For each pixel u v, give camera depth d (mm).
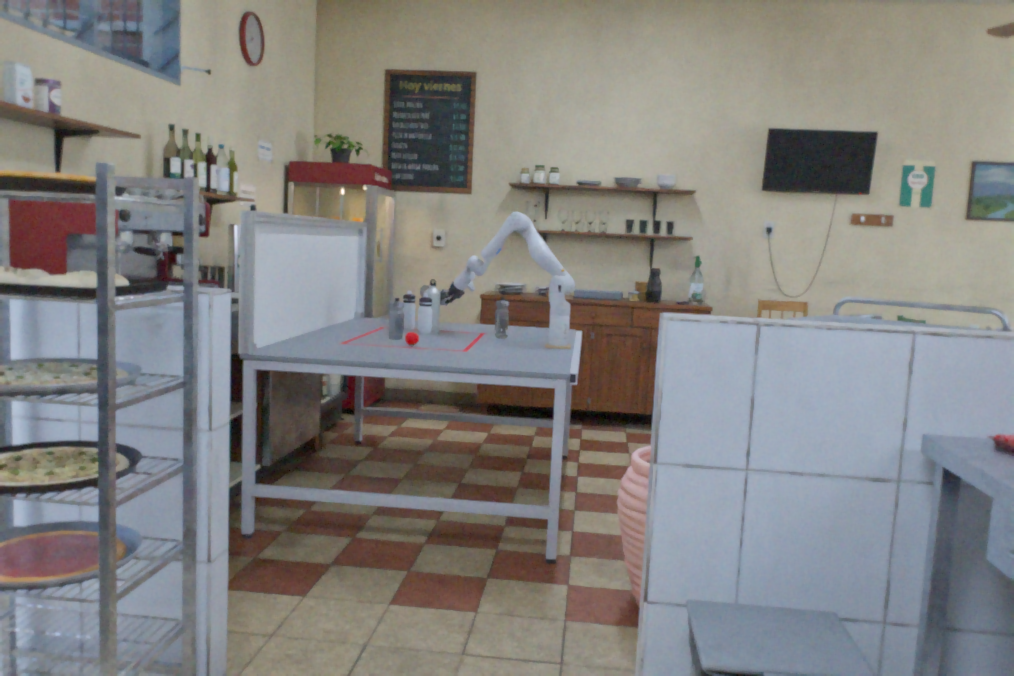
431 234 6323
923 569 1903
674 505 1948
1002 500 1469
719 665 1605
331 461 4691
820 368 1880
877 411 1877
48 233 2899
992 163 5842
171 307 2026
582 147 6138
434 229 6278
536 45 6095
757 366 1894
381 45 6212
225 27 4778
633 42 6022
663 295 6190
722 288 6140
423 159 6262
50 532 2015
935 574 1807
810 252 6047
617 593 3091
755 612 1843
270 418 4119
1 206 1989
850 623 1934
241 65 5017
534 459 4945
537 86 6125
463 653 2591
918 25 5810
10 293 1683
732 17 5933
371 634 2684
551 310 4034
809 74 5919
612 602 3010
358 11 6204
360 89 6263
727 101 5997
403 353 3597
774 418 1902
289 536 3509
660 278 5829
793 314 6106
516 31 6099
